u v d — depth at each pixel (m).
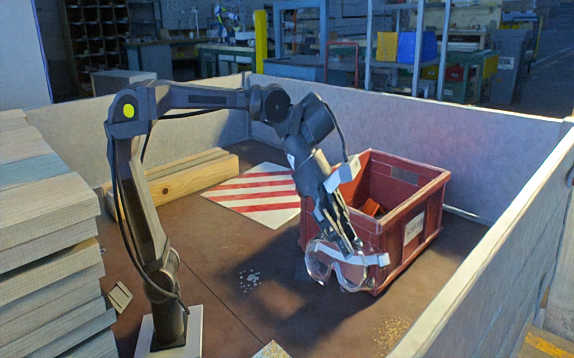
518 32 5.431
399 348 0.333
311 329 0.803
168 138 1.752
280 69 4.177
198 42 7.083
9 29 2.265
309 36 10.257
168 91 0.632
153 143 1.702
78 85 7.514
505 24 13.759
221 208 1.328
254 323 0.824
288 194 1.404
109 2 7.644
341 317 0.832
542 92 6.536
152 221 0.695
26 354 0.460
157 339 0.761
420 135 1.282
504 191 1.106
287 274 0.977
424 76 6.646
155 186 1.339
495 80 5.819
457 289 0.401
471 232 1.129
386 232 0.861
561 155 0.750
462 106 1.155
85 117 1.476
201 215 1.285
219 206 1.342
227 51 4.980
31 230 0.437
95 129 1.511
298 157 0.685
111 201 1.273
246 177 1.567
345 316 0.834
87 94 7.699
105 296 0.555
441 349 0.366
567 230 1.598
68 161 1.461
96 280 0.509
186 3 9.577
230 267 1.012
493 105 5.792
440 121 1.217
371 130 1.439
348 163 0.640
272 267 1.006
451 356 0.410
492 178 1.125
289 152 0.692
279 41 4.384
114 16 7.759
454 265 0.987
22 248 0.434
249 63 4.783
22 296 0.447
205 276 0.980
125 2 7.936
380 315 0.833
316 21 9.982
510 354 0.734
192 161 1.543
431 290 0.902
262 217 1.250
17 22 2.286
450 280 0.414
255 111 0.657
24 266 0.455
